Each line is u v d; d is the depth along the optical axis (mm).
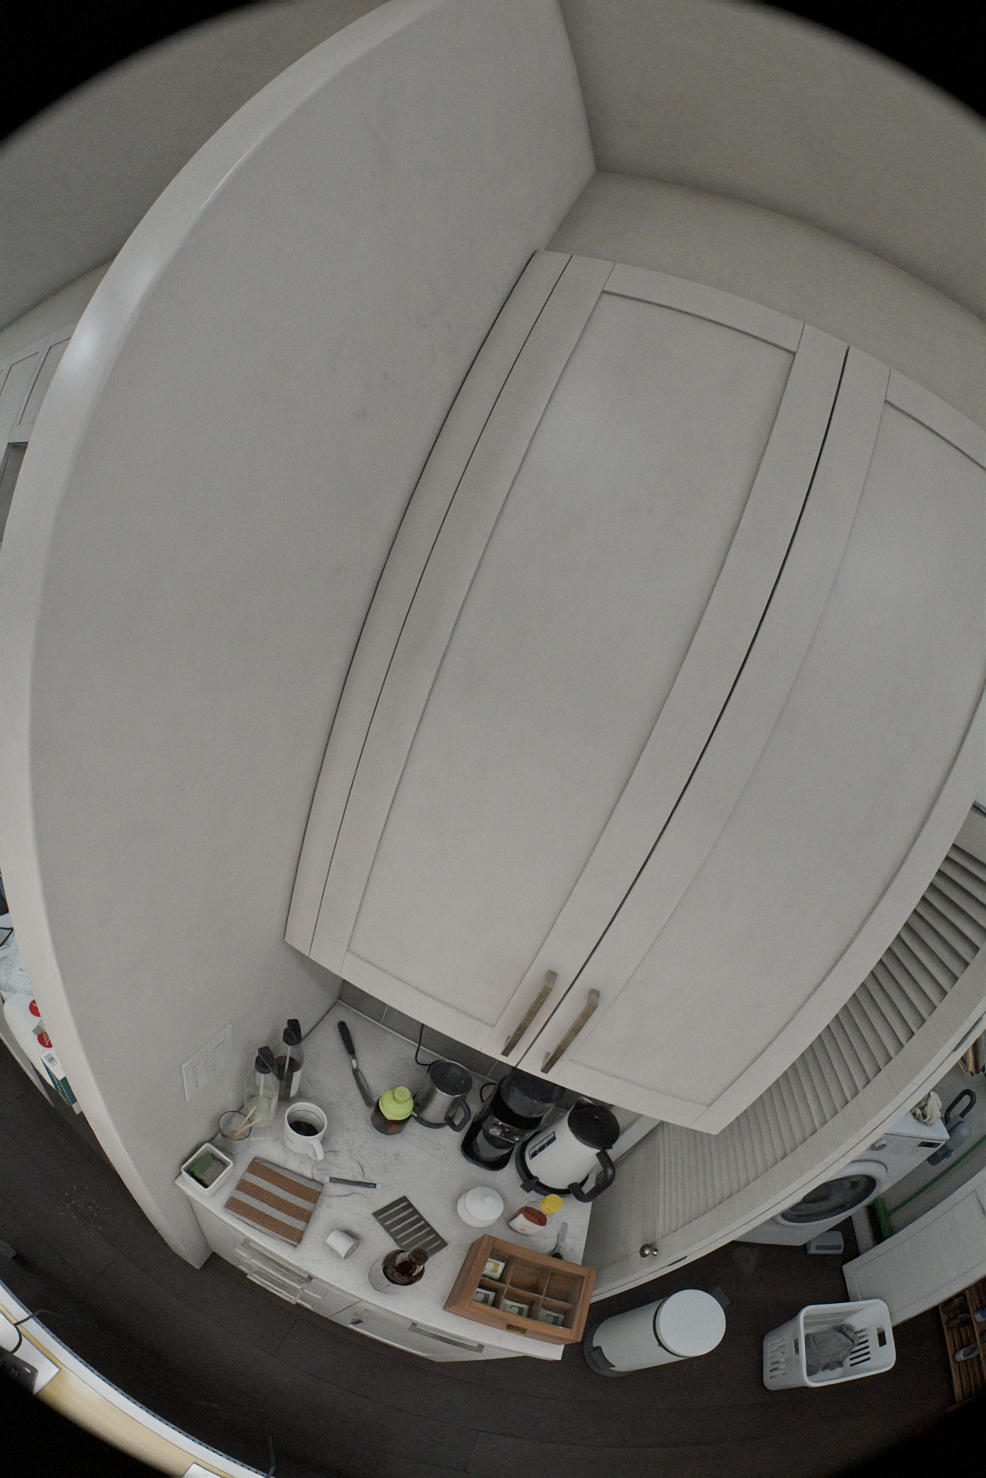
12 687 194
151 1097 411
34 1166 632
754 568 423
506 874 557
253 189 119
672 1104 564
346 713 564
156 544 238
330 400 307
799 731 448
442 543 495
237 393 228
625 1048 568
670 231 357
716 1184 635
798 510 398
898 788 427
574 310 401
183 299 147
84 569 195
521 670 508
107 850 290
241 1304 629
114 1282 466
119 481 188
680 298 368
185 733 340
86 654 221
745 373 380
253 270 169
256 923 573
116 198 307
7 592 184
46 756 214
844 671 423
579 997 561
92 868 278
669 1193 745
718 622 444
